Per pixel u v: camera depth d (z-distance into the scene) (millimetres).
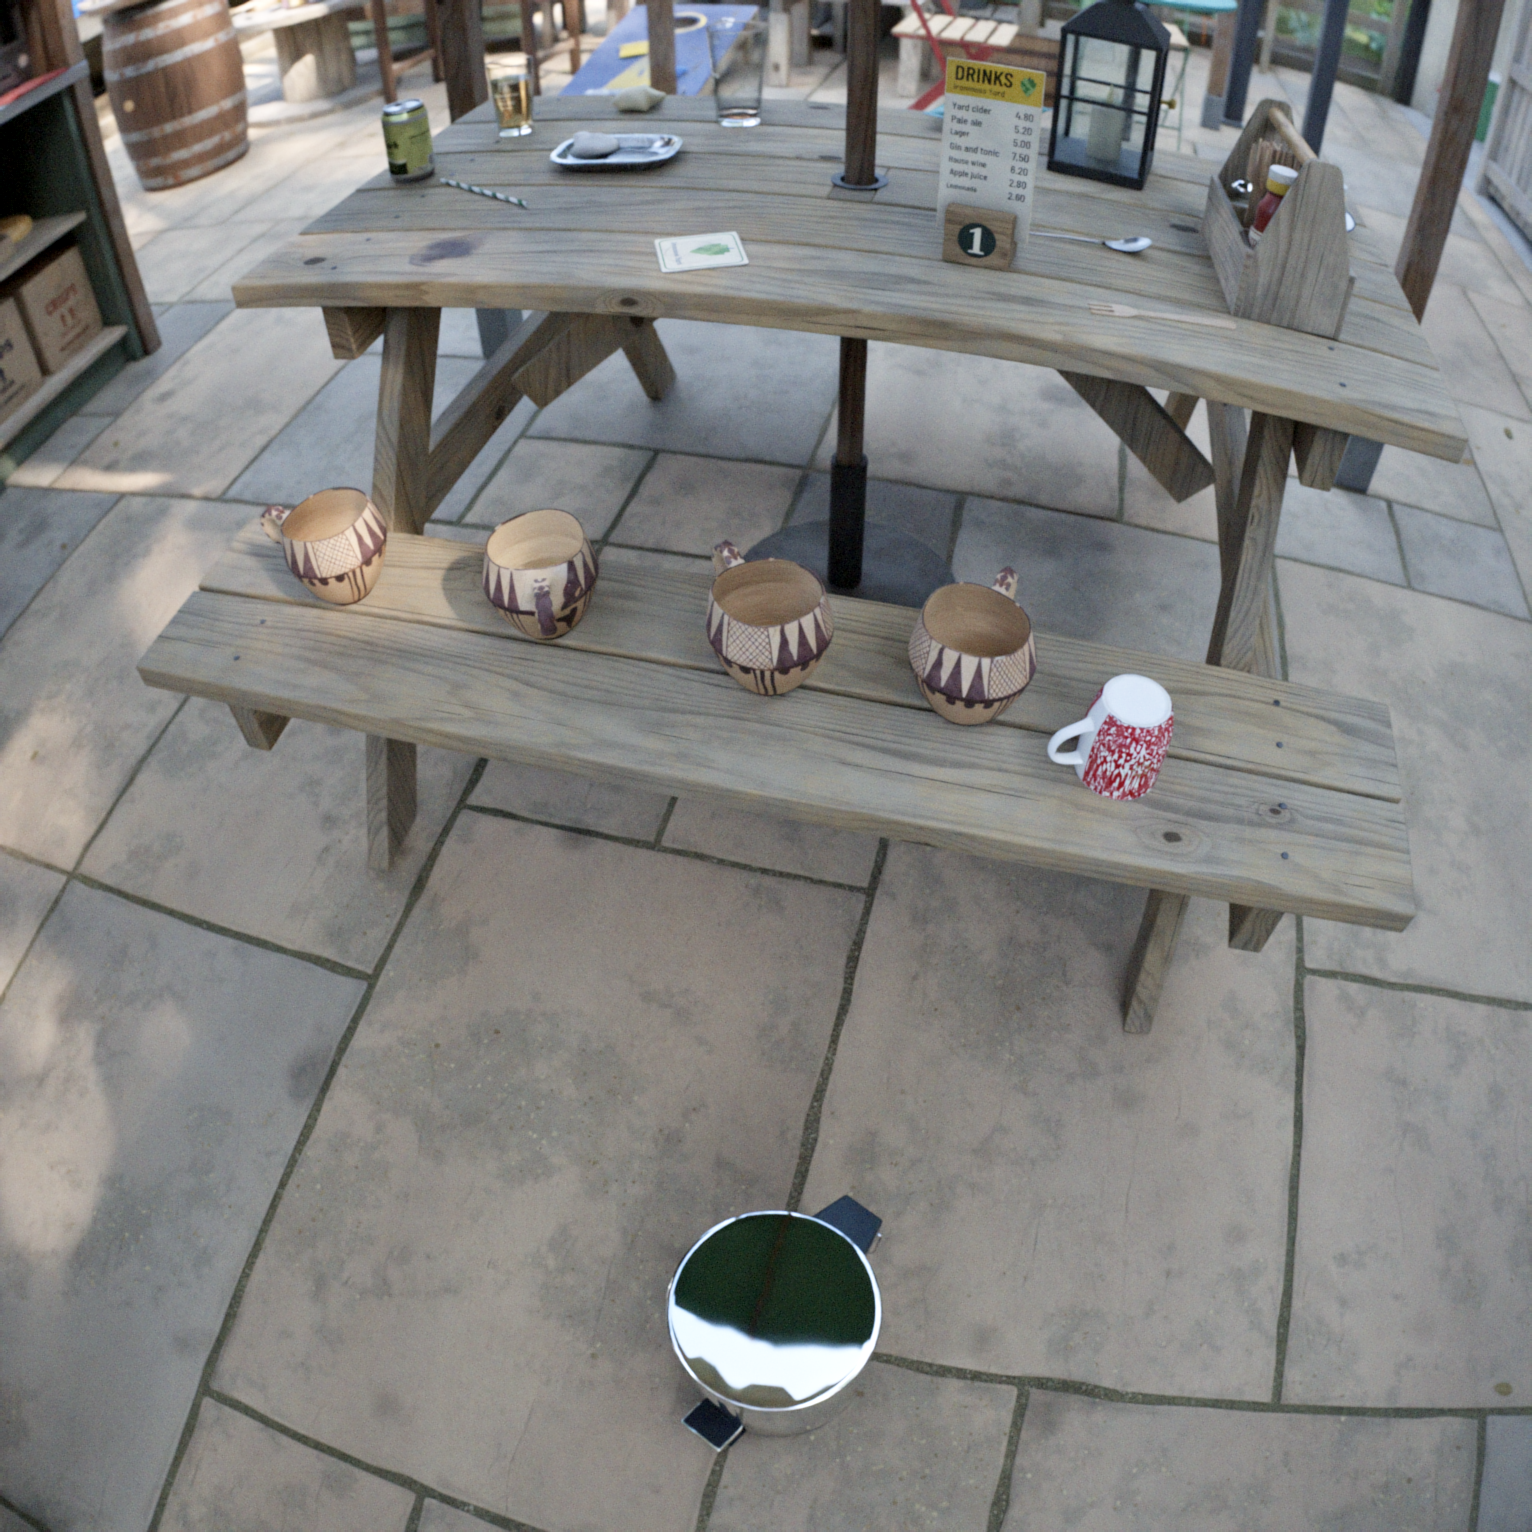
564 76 4082
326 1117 1252
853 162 1216
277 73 4811
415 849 1515
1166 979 1387
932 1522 964
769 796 1023
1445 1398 997
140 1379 1004
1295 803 1014
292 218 3133
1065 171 1298
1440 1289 1088
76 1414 957
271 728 1205
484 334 2339
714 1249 912
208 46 3168
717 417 2199
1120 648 1145
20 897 1437
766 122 1419
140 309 2437
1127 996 1358
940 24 2992
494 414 1602
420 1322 1095
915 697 1097
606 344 1506
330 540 1087
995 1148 1247
